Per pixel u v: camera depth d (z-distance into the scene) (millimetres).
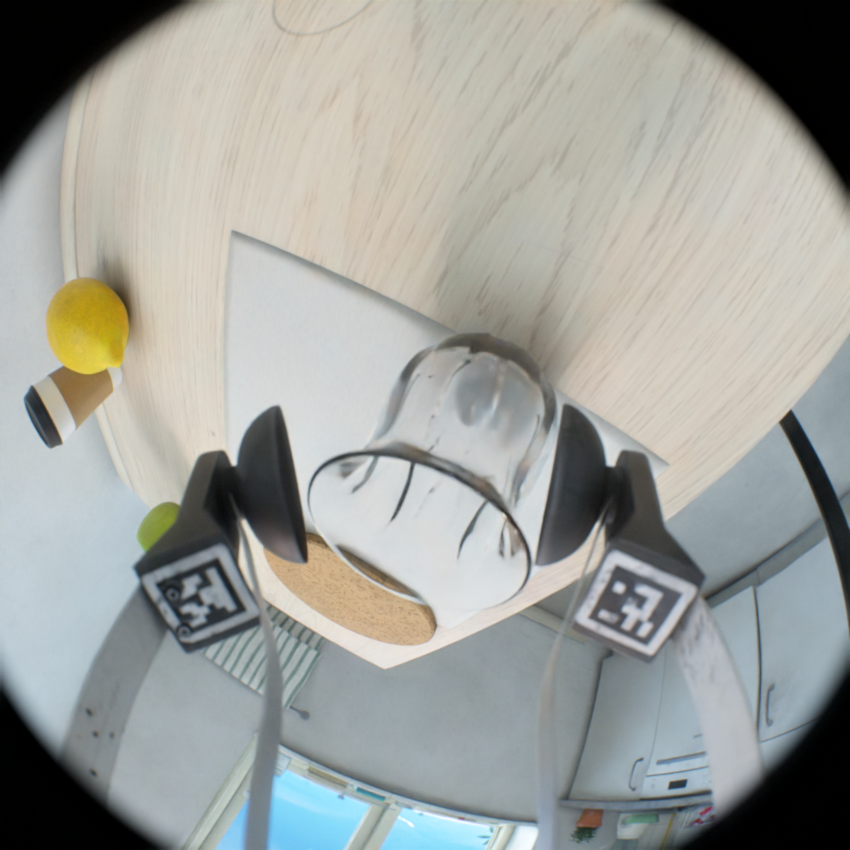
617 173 93
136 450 392
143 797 502
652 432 143
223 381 232
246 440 79
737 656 778
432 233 131
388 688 1156
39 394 204
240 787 812
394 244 139
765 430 117
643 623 54
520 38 72
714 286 100
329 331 176
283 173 133
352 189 130
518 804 919
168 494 425
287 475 109
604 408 147
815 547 689
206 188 148
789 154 52
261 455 74
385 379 181
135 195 163
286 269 163
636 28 52
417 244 136
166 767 641
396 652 429
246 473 75
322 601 375
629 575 55
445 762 1007
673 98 66
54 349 182
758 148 60
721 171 74
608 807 718
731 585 1074
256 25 83
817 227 62
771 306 91
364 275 152
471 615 292
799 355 93
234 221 156
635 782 754
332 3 73
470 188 116
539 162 101
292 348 191
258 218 151
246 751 915
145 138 134
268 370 208
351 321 168
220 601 60
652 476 71
